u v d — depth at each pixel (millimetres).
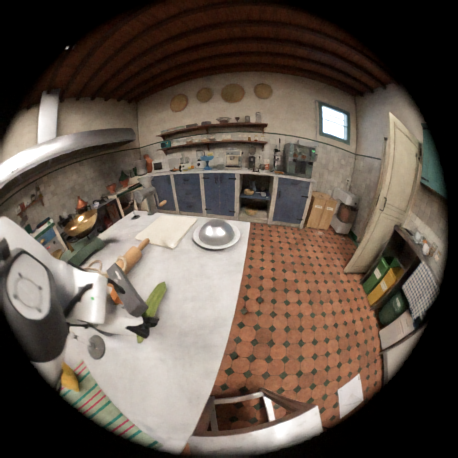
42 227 662
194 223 666
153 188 742
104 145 1443
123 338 188
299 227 2070
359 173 1415
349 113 1019
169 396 89
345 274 1099
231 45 619
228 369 560
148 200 737
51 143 469
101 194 1975
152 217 748
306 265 1372
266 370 512
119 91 1216
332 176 1872
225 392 389
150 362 154
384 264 558
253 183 2302
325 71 576
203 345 208
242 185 2562
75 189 1361
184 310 286
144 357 161
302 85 1143
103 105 1238
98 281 104
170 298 315
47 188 777
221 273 394
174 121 2196
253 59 906
